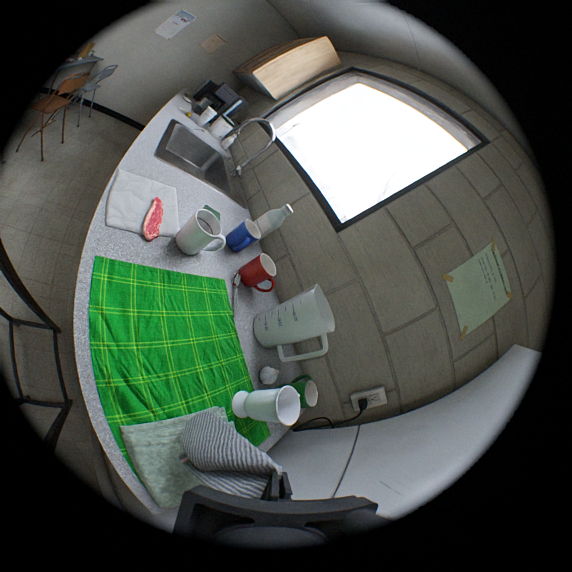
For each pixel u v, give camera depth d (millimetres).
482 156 199
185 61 881
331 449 258
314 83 803
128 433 98
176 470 97
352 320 488
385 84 522
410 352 355
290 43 654
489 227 226
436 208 369
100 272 198
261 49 973
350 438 276
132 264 260
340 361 477
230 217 655
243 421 265
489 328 187
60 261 517
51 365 248
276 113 1007
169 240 364
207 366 289
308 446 306
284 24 580
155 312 261
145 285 267
